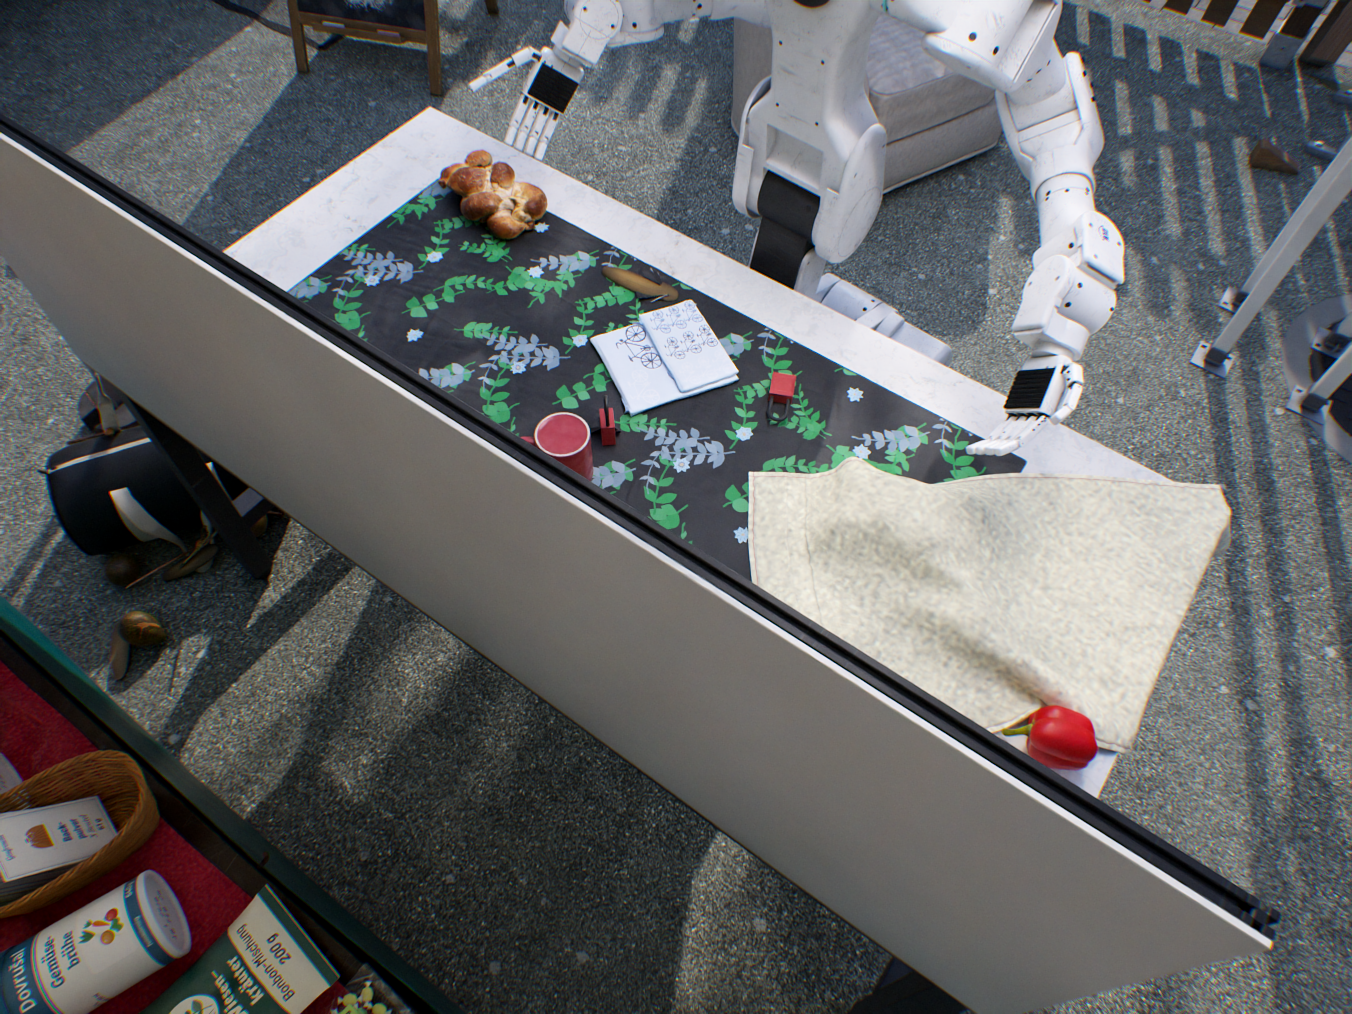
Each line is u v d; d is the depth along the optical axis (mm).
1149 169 3057
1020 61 1246
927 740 657
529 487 771
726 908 1811
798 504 1411
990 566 1341
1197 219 2928
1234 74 3366
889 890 934
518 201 1699
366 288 1644
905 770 714
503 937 1775
